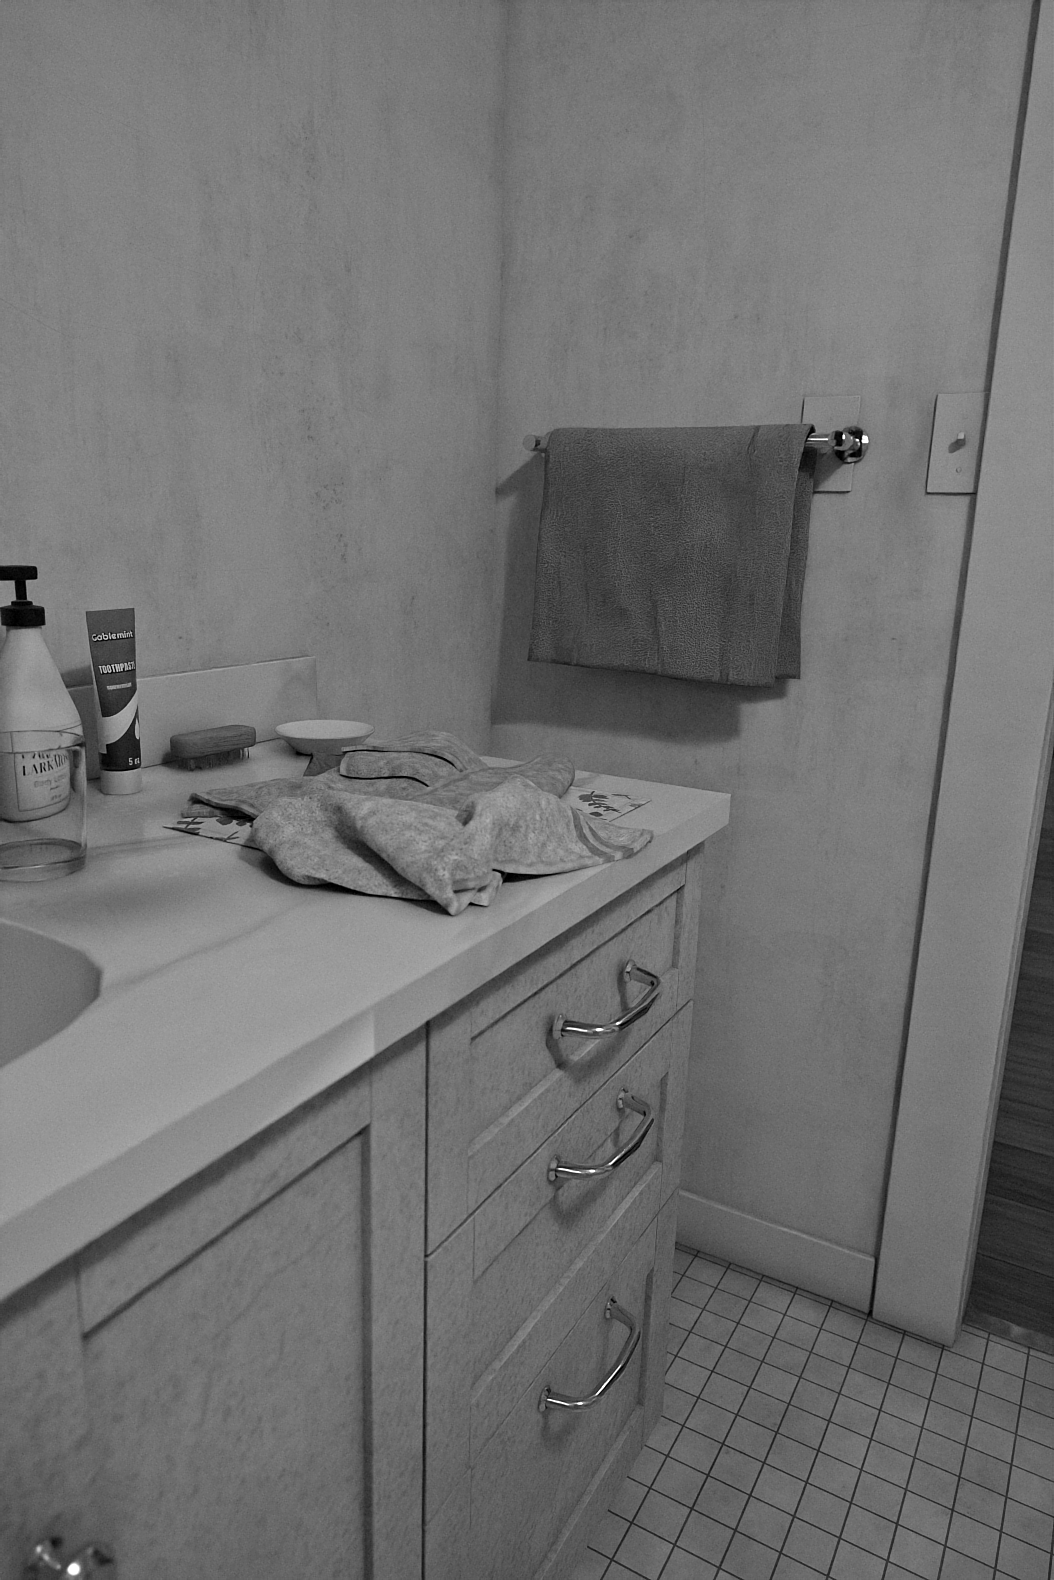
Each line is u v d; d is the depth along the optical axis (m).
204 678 1.121
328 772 0.949
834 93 1.259
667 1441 1.310
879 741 1.380
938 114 1.211
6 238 0.883
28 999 0.660
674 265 1.392
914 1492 1.251
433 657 1.510
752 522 1.315
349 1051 0.552
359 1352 0.655
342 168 1.210
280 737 1.236
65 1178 0.409
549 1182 0.849
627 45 1.367
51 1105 0.459
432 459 1.439
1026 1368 1.444
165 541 1.071
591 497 1.412
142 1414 0.499
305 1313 0.600
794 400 1.350
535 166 1.459
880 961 1.436
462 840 0.704
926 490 1.290
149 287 1.010
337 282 1.230
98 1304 0.455
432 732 1.032
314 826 0.776
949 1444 1.319
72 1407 0.450
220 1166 0.509
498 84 1.445
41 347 0.924
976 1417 1.361
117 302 0.983
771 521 1.303
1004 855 1.314
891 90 1.230
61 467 0.958
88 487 0.985
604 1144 0.963
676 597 1.378
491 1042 0.746
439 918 0.690
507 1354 0.833
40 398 0.930
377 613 1.385
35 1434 0.435
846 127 1.260
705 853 1.533
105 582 1.016
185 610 1.106
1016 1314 1.545
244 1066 0.497
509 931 0.686
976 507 1.254
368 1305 0.647
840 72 1.252
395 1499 0.706
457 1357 0.754
